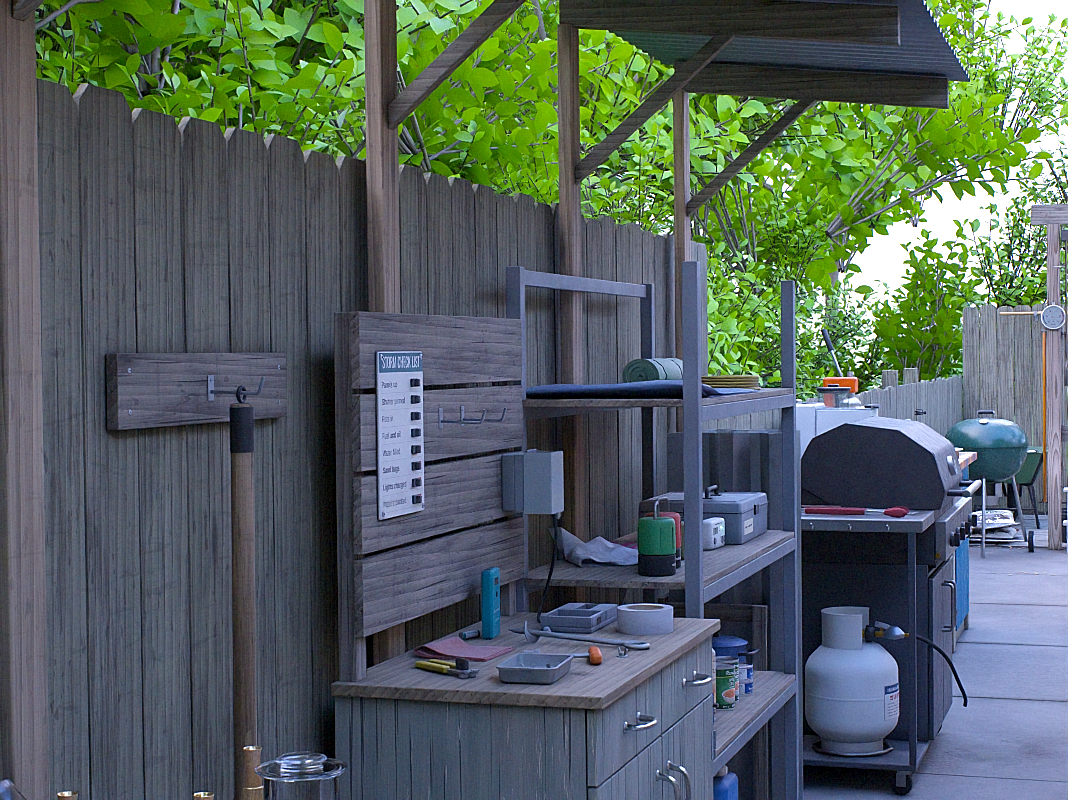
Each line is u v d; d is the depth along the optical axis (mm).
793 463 5026
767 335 17356
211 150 2881
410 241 3673
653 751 3380
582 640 3526
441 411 3500
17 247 2274
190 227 2816
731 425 6611
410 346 3359
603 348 5016
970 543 13217
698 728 3731
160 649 2726
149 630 2696
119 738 2613
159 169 2728
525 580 4052
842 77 5525
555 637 3548
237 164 2963
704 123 15360
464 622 3964
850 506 6110
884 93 5487
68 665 2489
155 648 2712
